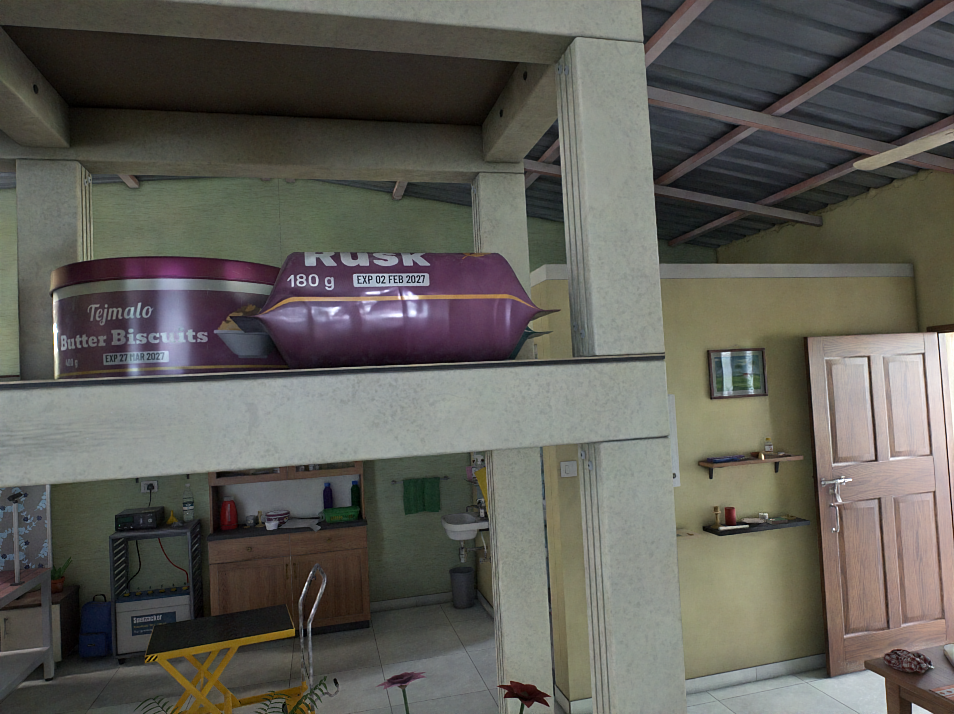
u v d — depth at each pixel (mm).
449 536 5056
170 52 495
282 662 4456
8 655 4198
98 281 439
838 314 4112
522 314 403
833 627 3814
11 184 4848
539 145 4408
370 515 5443
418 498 5460
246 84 553
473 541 5648
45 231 562
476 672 4145
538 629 652
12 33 457
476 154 663
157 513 4795
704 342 3860
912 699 2218
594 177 409
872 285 4192
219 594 4740
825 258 5034
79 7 353
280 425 354
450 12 391
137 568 4983
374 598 5413
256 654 4619
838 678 3783
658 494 408
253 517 5093
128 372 435
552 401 394
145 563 4999
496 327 399
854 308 4146
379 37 402
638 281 413
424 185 5365
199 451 343
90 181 596
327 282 374
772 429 3944
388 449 368
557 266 3653
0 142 557
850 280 4150
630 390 407
